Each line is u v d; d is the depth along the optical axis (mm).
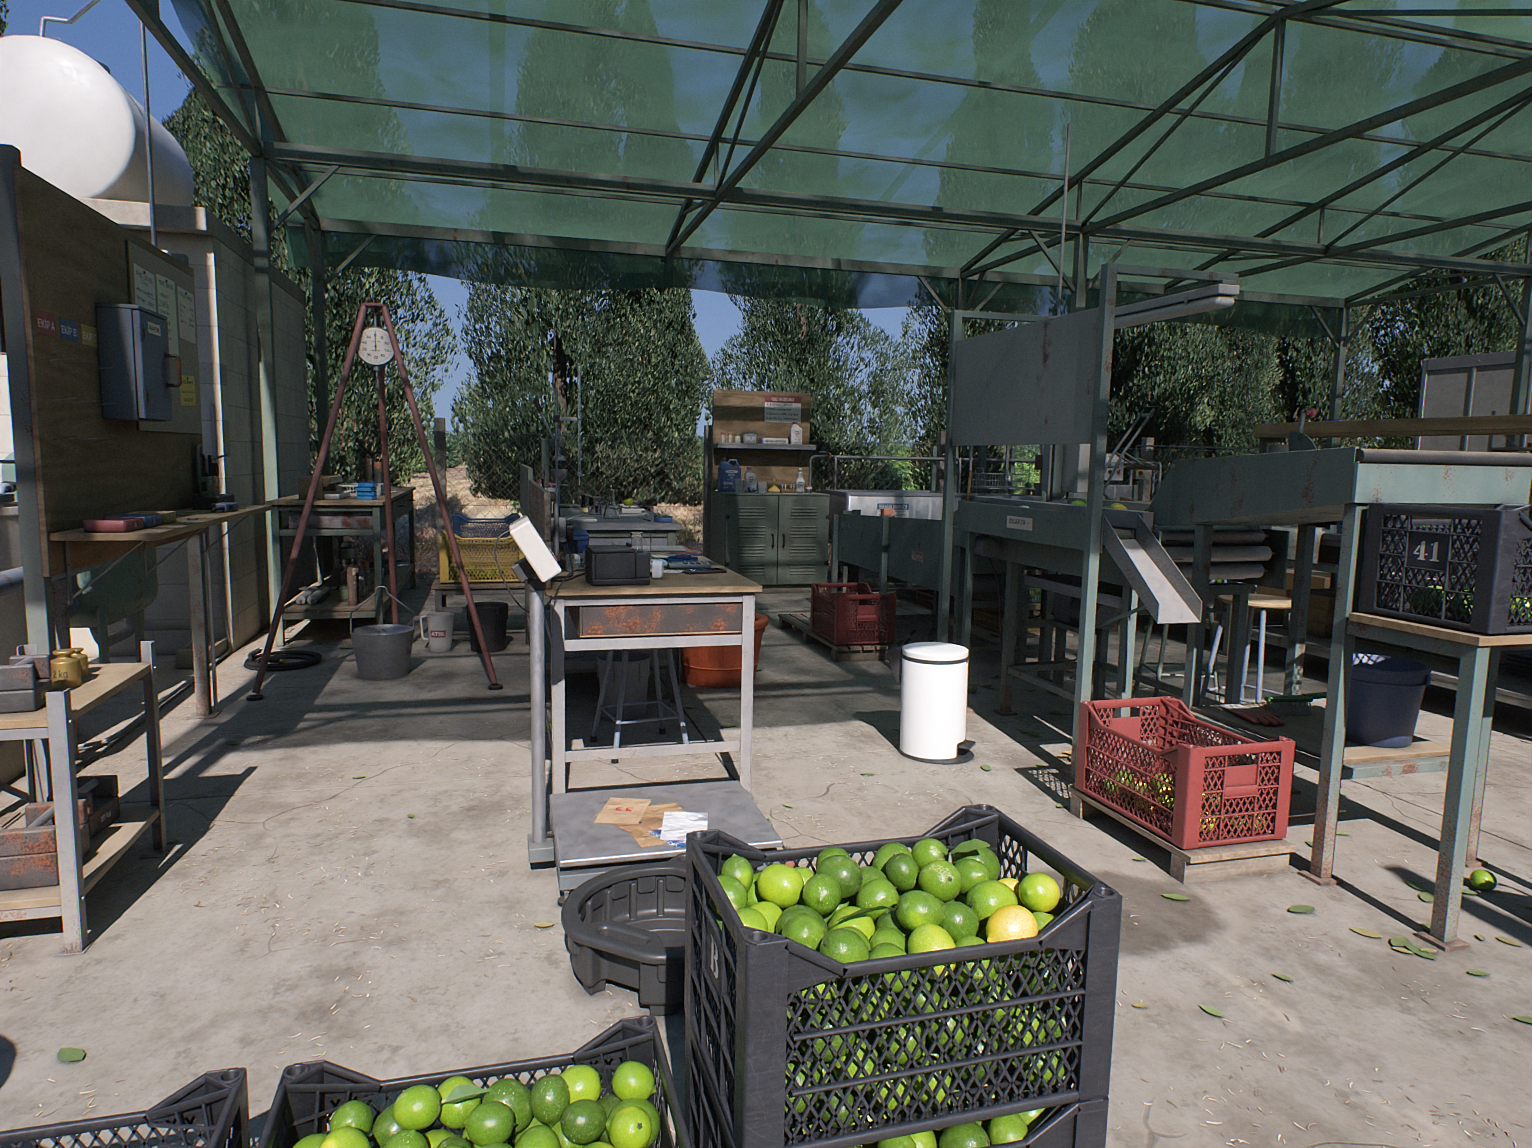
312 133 6435
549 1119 1356
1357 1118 1737
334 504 5604
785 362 11949
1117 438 12148
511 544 6008
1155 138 6875
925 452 12096
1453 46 5850
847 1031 1199
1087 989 1297
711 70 5887
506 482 11059
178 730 3955
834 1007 1197
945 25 5471
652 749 3147
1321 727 3070
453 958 2223
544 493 2931
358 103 6136
